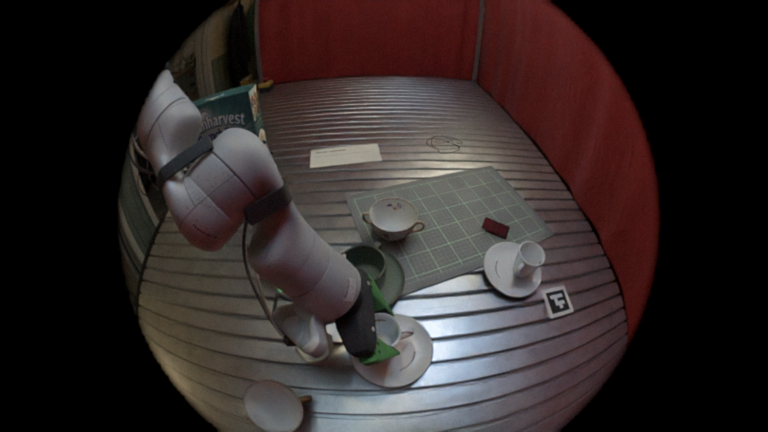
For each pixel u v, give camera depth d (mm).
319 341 252
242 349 410
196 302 462
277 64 1324
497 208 678
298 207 669
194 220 164
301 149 867
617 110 445
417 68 1411
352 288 284
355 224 631
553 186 763
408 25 1221
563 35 573
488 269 533
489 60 1233
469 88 1347
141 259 903
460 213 662
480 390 376
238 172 183
